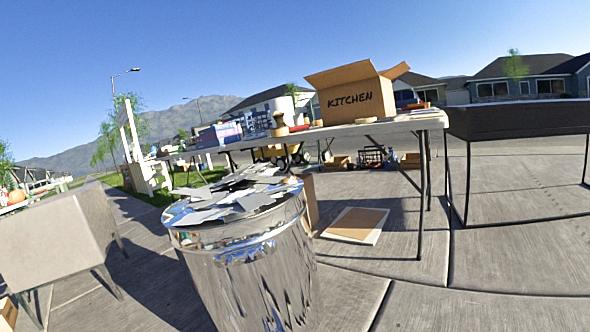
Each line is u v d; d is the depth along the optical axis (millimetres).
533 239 777
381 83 1043
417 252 991
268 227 494
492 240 922
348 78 1101
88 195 1026
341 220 1594
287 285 541
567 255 561
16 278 589
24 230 648
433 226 1250
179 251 508
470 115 954
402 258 1050
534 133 790
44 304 861
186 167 6510
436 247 1047
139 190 4328
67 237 804
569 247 590
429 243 1101
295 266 558
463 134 1041
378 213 1567
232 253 467
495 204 1241
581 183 974
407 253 1077
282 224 520
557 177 1223
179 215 554
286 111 1855
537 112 760
